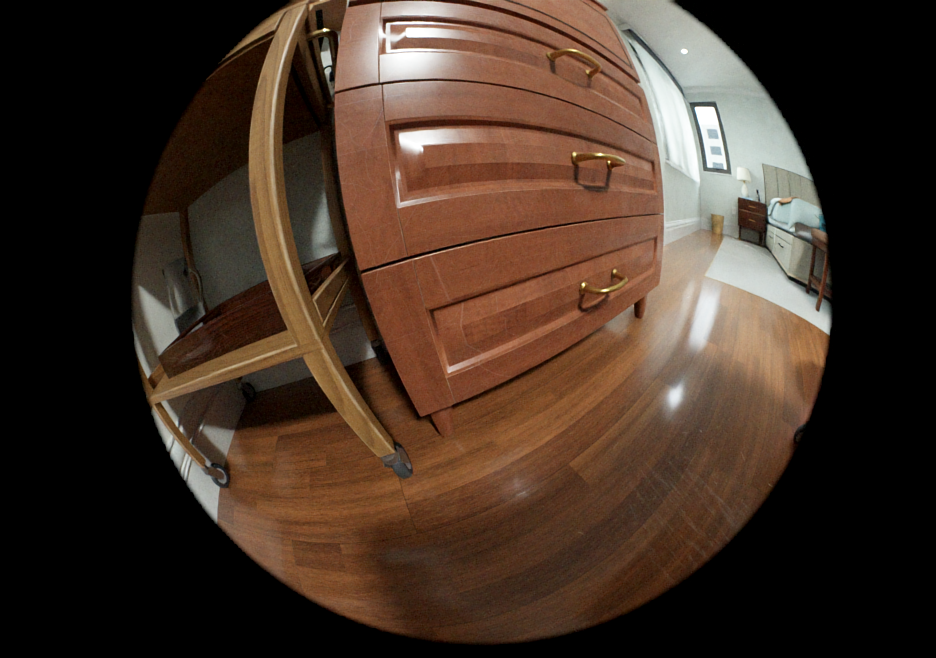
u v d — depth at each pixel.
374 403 0.453
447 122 0.187
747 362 0.255
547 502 0.214
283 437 0.311
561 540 0.148
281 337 0.172
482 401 0.439
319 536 0.121
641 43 0.609
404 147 0.181
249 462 0.197
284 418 0.370
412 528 0.185
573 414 0.362
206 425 0.148
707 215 2.009
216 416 0.209
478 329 0.278
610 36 0.202
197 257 0.253
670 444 0.223
